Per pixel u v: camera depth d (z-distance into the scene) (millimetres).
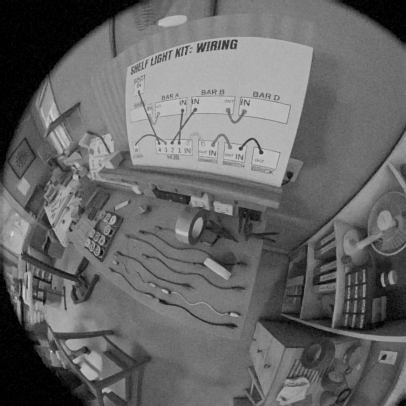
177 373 617
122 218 513
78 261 976
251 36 74
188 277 428
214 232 488
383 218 342
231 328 350
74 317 547
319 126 328
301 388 213
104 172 286
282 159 220
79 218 480
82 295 756
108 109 189
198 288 412
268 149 214
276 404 178
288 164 494
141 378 464
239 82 143
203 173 262
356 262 503
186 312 365
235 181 258
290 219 817
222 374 673
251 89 149
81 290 776
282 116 171
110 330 676
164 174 273
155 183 278
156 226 505
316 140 375
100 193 568
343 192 519
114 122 236
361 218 562
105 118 215
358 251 516
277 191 253
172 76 135
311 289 749
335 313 402
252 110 174
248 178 260
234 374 680
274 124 183
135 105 173
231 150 229
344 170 428
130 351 629
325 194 569
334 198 569
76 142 341
